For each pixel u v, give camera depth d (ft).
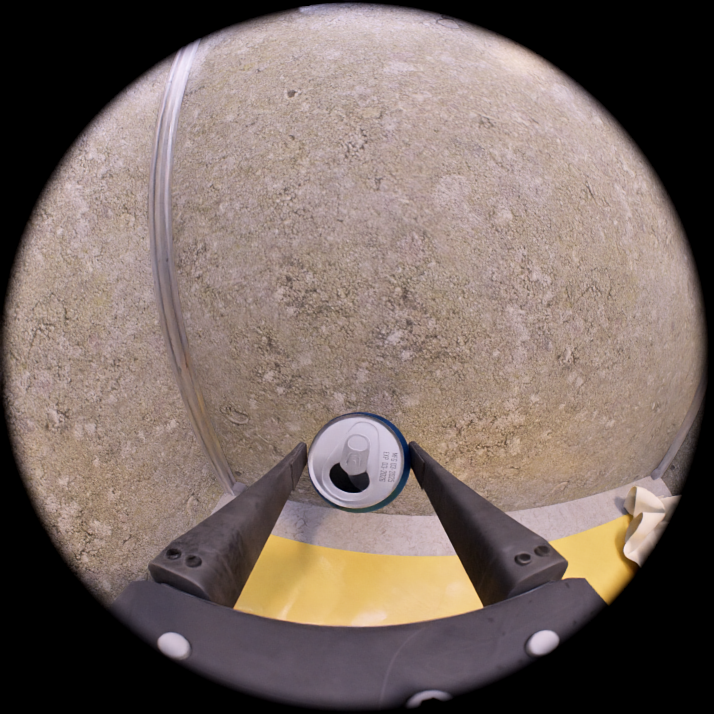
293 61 0.379
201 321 0.782
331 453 0.463
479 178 0.488
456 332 0.664
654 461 0.693
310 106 0.460
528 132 0.387
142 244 0.596
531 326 0.614
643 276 0.440
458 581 0.672
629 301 0.493
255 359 0.803
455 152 0.470
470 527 0.196
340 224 0.600
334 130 0.490
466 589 0.631
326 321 0.713
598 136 0.297
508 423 0.749
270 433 0.928
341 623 0.553
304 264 0.657
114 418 0.537
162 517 0.666
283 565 0.776
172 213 0.636
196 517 0.862
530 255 0.540
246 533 0.196
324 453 0.465
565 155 0.383
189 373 0.857
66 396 0.363
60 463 0.305
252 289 0.708
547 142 0.383
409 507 0.990
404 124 0.459
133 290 0.599
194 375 0.872
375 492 0.418
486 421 0.758
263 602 0.605
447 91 0.385
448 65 0.335
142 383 0.667
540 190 0.458
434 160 0.491
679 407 0.539
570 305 0.562
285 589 0.674
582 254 0.494
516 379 0.684
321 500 1.058
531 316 0.604
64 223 0.277
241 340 0.784
